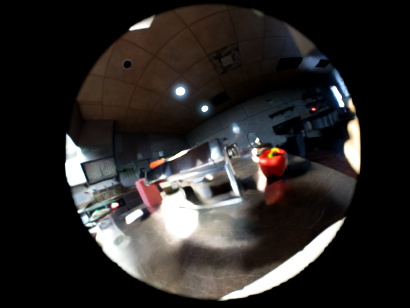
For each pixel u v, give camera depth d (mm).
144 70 436
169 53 397
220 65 909
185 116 2402
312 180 58
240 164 417
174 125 2628
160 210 174
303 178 80
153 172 119
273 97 2072
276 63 695
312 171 71
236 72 1139
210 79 1237
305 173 84
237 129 2937
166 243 55
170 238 68
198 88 1409
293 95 1597
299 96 1448
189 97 1601
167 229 91
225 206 139
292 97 1651
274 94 2017
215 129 3306
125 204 540
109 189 513
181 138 3717
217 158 82
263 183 156
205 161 86
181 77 943
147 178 122
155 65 472
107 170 595
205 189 254
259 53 552
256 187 156
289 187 91
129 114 961
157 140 2413
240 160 510
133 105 863
